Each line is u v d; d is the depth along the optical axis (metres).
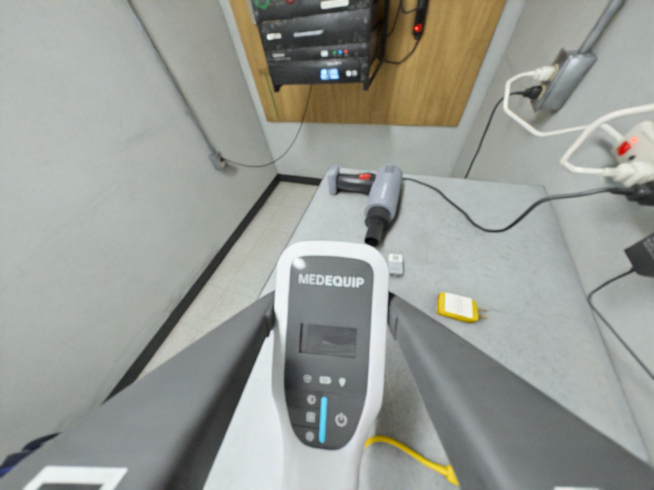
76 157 0.837
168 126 1.125
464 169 1.267
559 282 0.388
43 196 0.780
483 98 1.192
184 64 1.140
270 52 0.962
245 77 1.542
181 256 1.347
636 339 0.291
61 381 0.931
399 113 1.371
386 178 0.519
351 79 0.927
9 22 0.656
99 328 1.019
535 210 0.492
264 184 2.014
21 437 0.856
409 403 0.310
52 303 0.856
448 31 1.030
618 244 0.338
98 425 0.055
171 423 0.055
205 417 0.059
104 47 0.851
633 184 0.273
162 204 1.174
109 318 1.049
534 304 0.371
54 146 0.781
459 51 1.070
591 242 0.383
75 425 0.056
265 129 1.826
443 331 0.093
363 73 0.906
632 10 0.406
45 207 0.790
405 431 0.293
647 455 0.256
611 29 0.443
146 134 1.039
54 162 0.788
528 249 0.435
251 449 0.302
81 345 0.969
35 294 0.810
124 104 0.941
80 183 0.861
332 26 0.822
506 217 0.490
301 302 0.115
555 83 0.506
